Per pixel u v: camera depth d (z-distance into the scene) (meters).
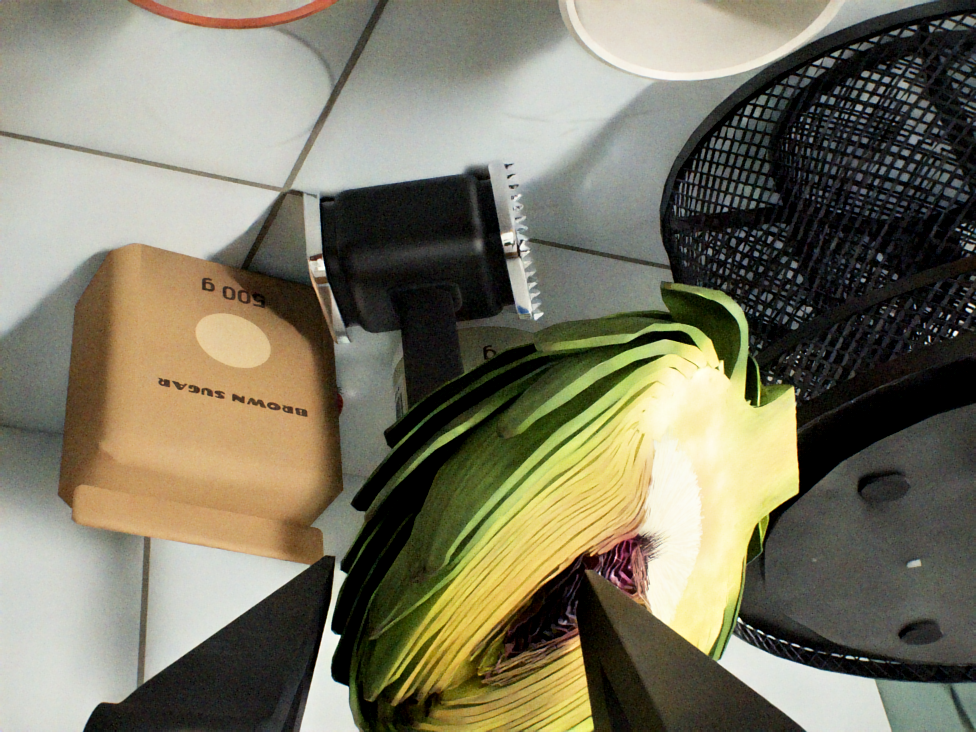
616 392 0.271
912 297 0.464
